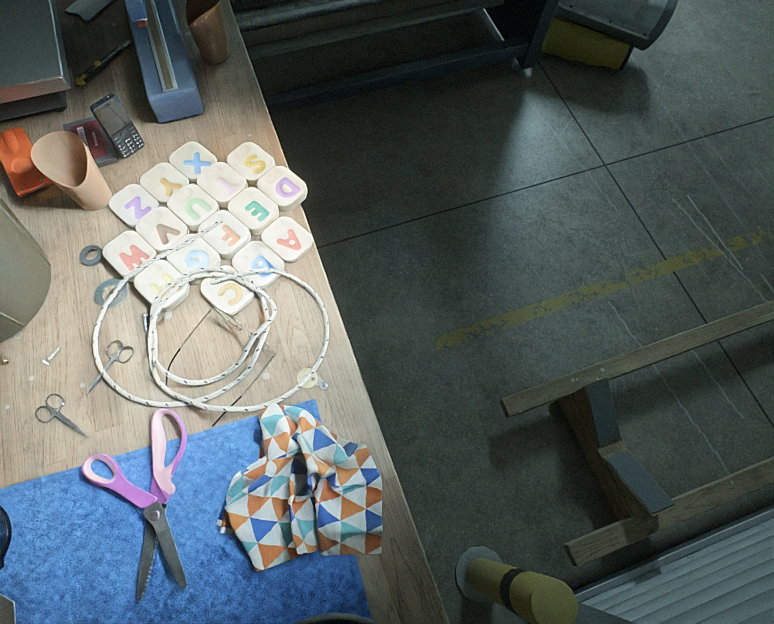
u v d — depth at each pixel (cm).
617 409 167.5
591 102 220.2
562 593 90.9
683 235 195.0
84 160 85.4
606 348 175.8
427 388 168.2
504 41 209.0
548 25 201.9
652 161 208.6
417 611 66.4
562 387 158.5
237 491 69.6
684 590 119.5
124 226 87.6
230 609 65.4
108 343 79.3
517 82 223.3
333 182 199.1
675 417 167.1
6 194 89.3
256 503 69.4
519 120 214.7
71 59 102.2
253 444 73.7
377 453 74.2
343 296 180.2
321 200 195.6
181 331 80.5
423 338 175.0
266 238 86.4
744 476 149.7
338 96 199.6
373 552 68.9
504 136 211.0
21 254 73.5
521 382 170.0
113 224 87.7
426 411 165.2
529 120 214.9
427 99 217.6
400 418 164.0
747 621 92.7
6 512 68.7
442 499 154.8
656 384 171.3
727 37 238.8
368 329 175.6
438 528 151.5
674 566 141.2
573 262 188.7
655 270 188.4
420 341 174.5
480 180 201.8
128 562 67.2
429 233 191.5
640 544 151.6
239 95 100.0
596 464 154.7
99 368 76.6
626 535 142.2
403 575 68.0
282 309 82.5
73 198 84.8
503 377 170.5
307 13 163.8
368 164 203.1
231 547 68.3
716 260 191.1
